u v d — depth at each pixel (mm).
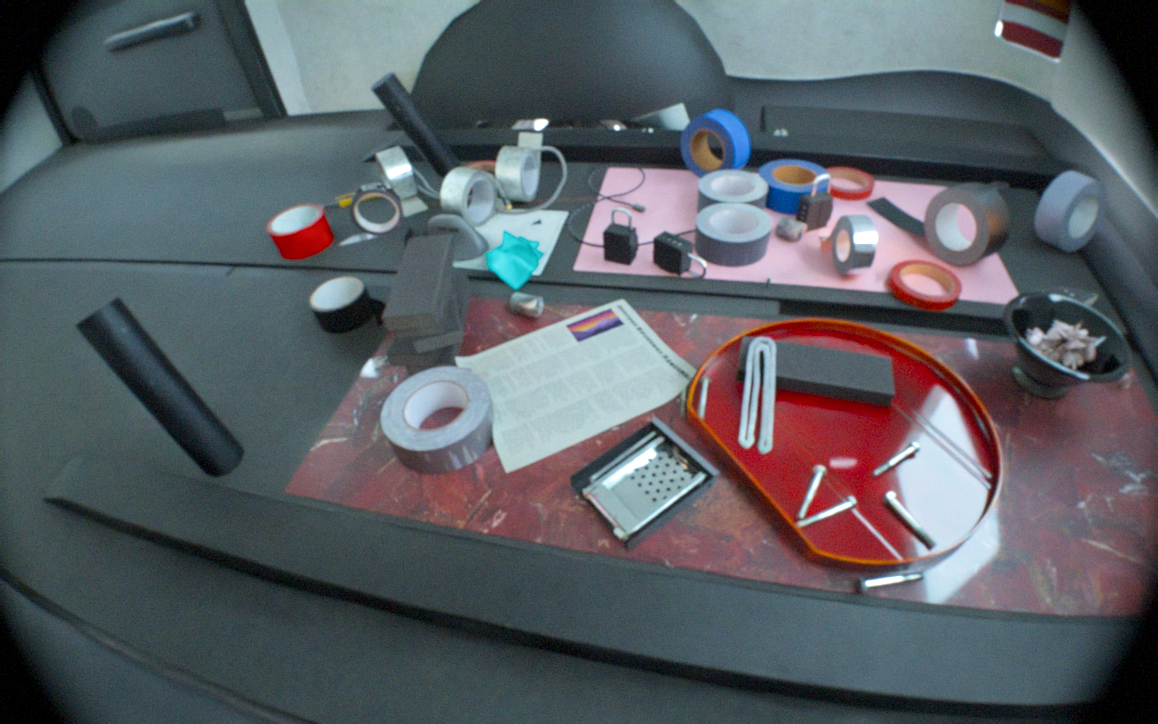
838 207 982
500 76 1302
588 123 1510
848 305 798
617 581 494
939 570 505
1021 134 1192
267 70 1593
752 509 575
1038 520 525
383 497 628
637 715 450
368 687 482
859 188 991
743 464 608
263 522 569
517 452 655
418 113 1112
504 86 1318
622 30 1168
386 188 1002
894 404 646
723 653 441
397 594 503
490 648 501
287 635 521
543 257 948
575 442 658
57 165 1766
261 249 1071
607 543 564
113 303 571
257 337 867
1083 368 608
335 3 1550
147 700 218
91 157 1735
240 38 1504
